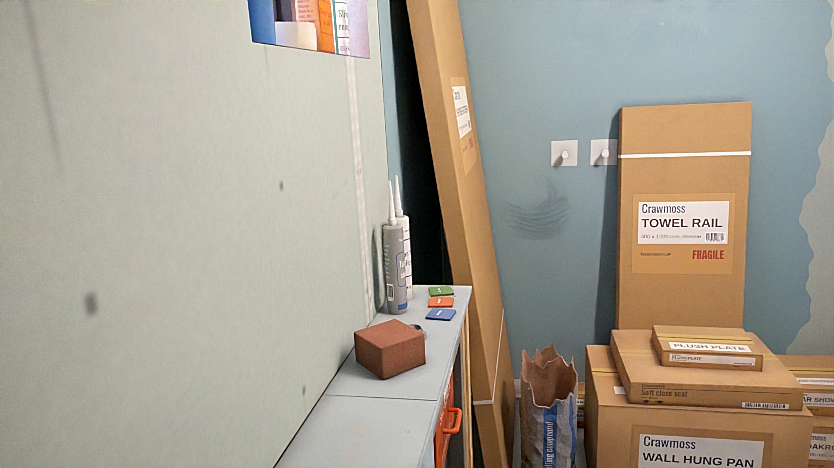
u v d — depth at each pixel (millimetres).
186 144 623
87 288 483
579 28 2141
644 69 2136
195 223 640
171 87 597
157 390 574
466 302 1425
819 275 2206
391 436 890
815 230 2169
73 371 468
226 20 706
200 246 649
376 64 1396
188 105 627
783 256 2211
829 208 2141
